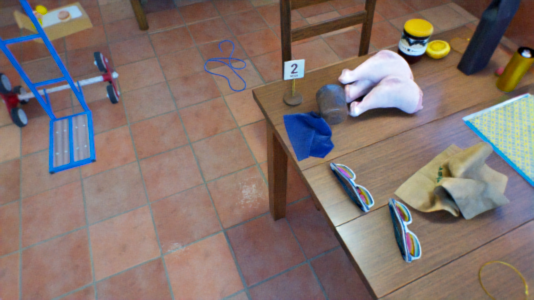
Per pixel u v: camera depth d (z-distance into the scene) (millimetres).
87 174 1813
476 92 1092
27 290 1452
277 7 2818
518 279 735
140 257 1538
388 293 720
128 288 1455
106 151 1907
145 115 2075
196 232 1610
